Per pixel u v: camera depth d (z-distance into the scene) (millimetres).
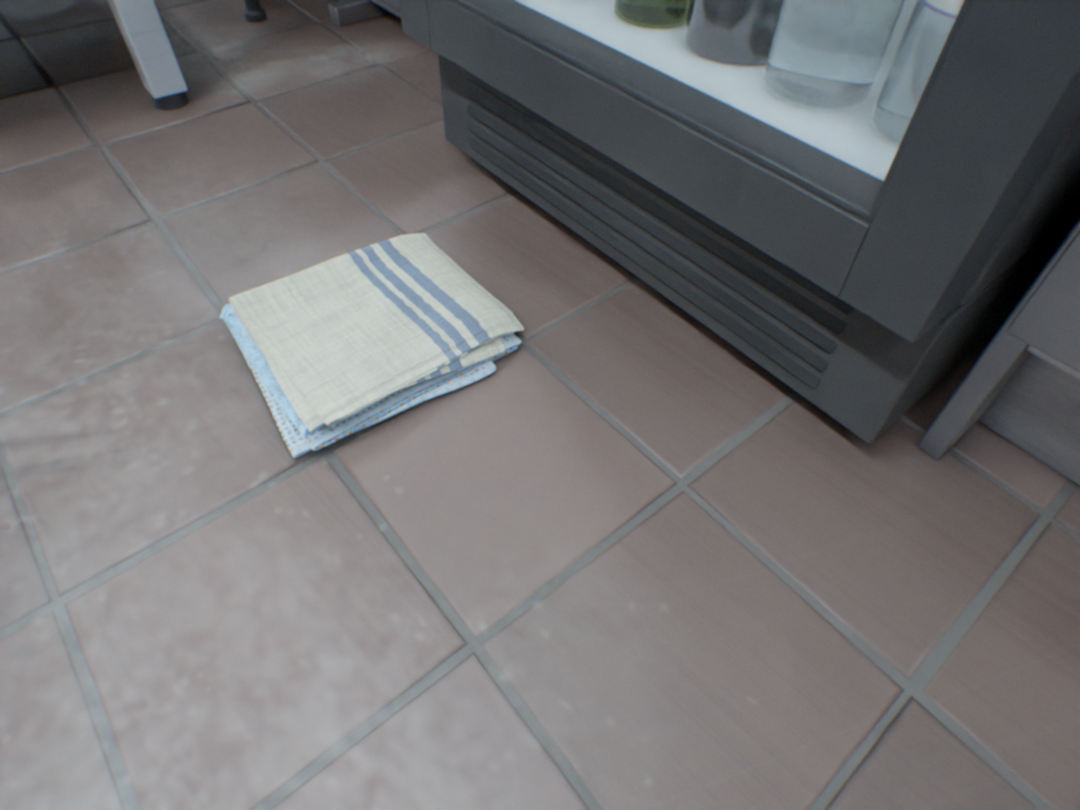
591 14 646
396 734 411
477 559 491
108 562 480
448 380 594
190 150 854
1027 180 354
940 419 540
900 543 510
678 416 586
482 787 393
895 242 392
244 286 683
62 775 392
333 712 419
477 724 416
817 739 417
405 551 495
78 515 504
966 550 507
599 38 608
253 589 470
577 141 631
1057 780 407
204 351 621
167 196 785
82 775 392
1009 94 314
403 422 573
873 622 468
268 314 604
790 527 516
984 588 489
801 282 505
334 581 476
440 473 539
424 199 794
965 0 314
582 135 563
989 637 464
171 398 583
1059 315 435
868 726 422
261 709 419
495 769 400
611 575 486
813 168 443
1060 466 553
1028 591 487
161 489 521
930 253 378
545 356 630
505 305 675
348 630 453
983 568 498
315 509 514
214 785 391
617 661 445
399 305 623
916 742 417
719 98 535
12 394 581
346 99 958
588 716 422
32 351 615
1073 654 458
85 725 410
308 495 522
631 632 459
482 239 748
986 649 458
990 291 474
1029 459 567
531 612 466
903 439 577
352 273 648
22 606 457
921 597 481
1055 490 547
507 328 624
